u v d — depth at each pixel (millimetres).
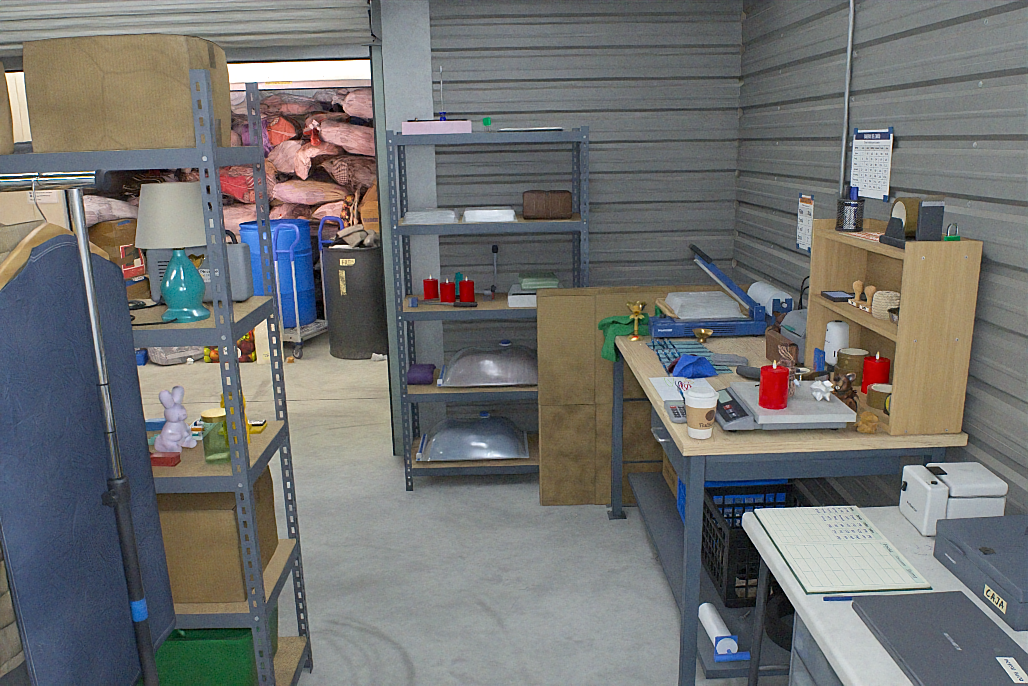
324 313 7044
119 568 1705
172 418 2130
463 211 4118
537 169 4058
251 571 2066
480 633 2786
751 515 1994
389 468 4243
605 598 2986
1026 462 1845
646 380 2591
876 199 2582
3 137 1861
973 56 2006
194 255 2144
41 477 1422
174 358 6356
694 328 3107
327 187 7260
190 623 2101
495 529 3546
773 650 2327
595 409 3636
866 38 2599
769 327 3080
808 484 3225
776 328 3035
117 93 1828
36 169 1812
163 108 1844
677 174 4101
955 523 1730
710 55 3946
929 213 1962
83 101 1828
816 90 3026
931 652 1395
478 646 2713
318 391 5610
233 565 2115
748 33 3818
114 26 3581
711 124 4027
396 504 3813
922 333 2000
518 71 3942
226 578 2123
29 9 3532
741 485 2858
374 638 2768
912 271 1961
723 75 3971
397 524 3610
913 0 2288
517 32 3898
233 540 2096
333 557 3327
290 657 2474
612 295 3503
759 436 2080
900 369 2021
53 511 1454
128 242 6471
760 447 2046
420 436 4384
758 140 3772
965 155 2063
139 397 1835
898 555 1758
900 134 2400
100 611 1617
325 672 2588
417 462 4002
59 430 1495
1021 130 1831
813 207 3098
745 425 2083
